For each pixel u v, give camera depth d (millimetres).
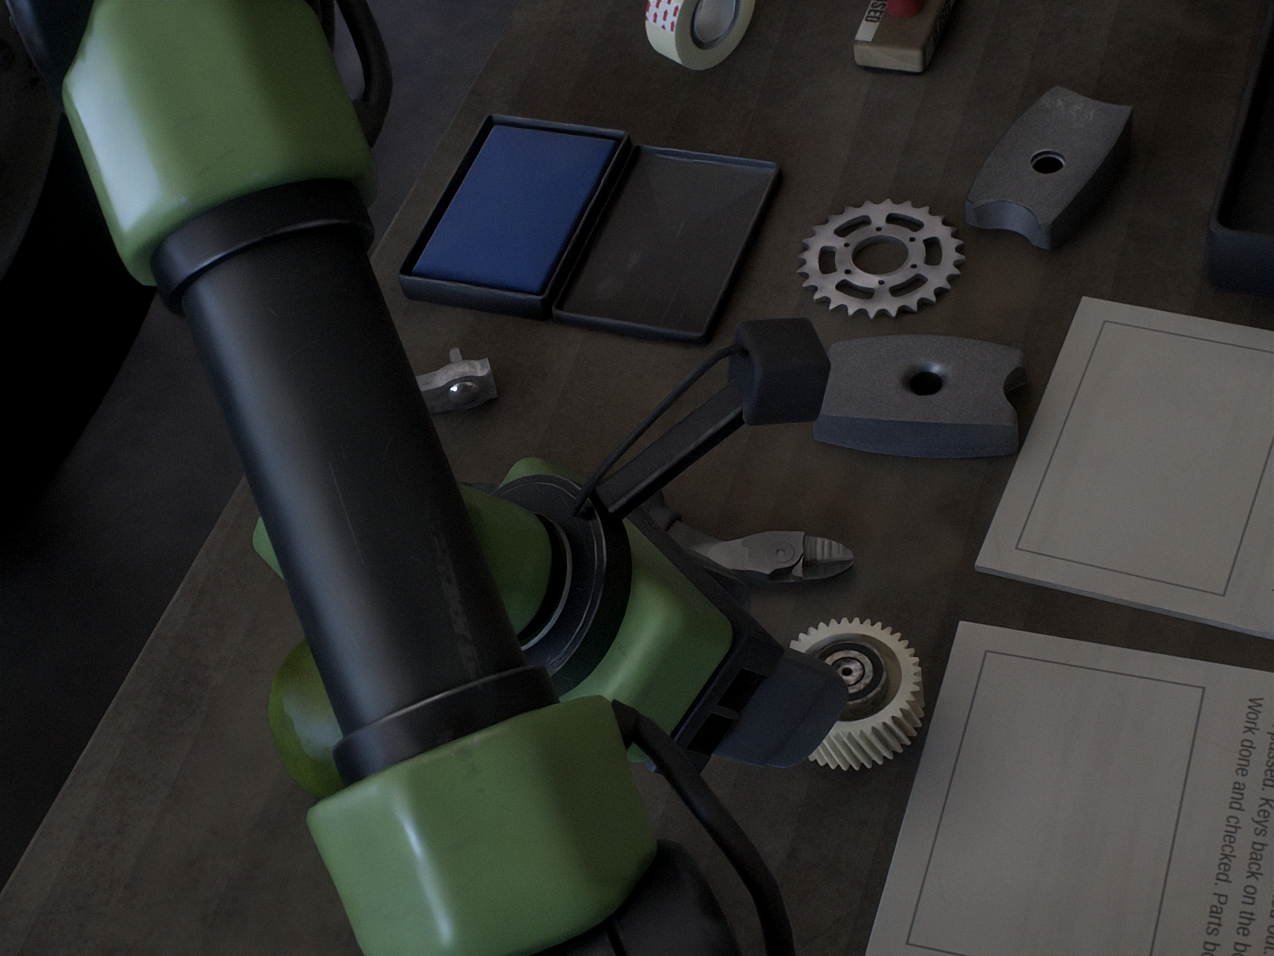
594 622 670
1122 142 997
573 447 950
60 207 2051
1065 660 840
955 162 1026
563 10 1139
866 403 912
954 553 885
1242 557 858
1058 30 1073
